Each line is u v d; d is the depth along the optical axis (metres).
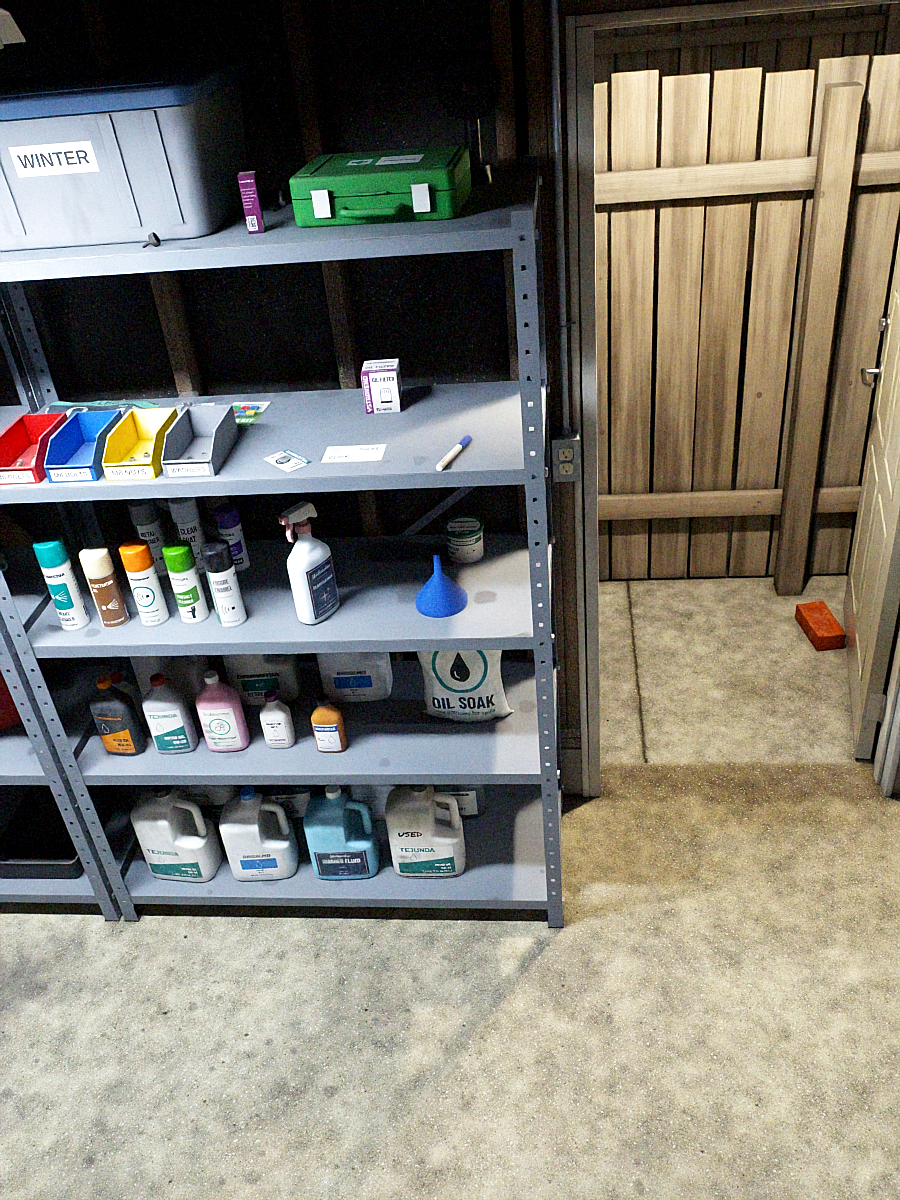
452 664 2.480
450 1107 2.328
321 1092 2.386
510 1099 2.332
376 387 2.223
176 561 2.255
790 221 3.266
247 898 2.764
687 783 3.114
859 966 2.538
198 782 2.531
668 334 3.500
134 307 2.460
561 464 2.440
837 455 3.695
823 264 3.202
